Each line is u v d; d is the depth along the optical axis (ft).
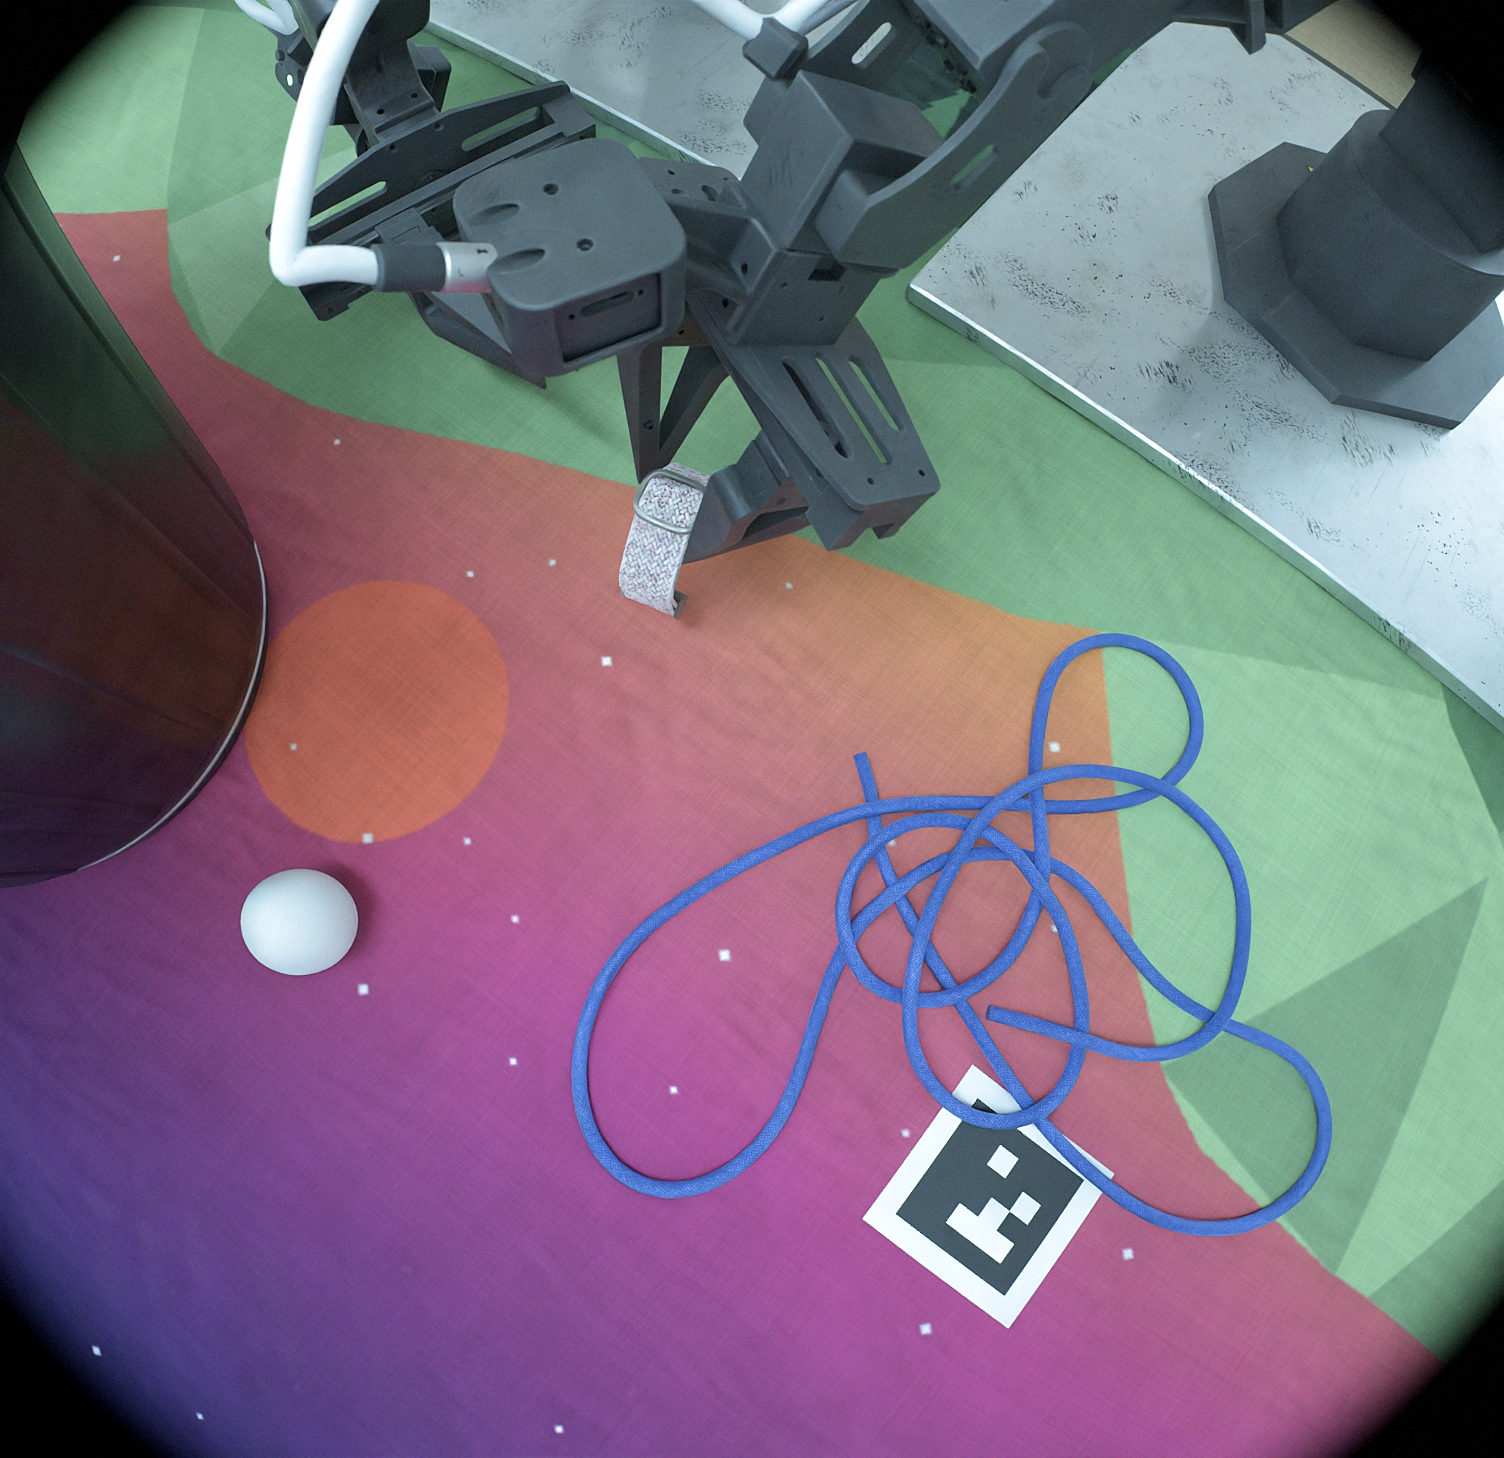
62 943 1.140
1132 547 1.360
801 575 1.327
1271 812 1.254
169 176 1.518
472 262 0.582
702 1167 1.103
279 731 1.235
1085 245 1.470
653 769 1.240
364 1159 1.088
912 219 0.673
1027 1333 1.057
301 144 0.485
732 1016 1.155
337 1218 1.066
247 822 1.198
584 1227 1.078
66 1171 1.056
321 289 1.132
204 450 1.126
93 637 0.802
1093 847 1.232
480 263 0.586
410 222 1.073
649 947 1.175
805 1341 1.049
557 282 0.591
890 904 1.168
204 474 1.036
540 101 1.119
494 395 1.394
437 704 1.254
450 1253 1.061
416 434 1.370
